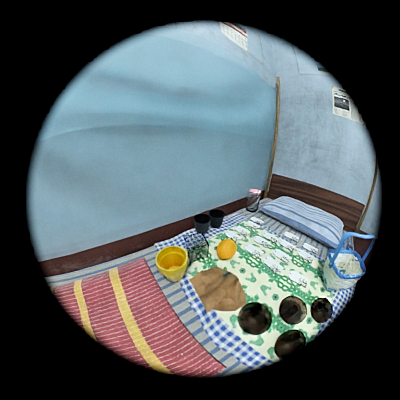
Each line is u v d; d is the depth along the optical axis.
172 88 0.403
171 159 0.521
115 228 0.464
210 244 0.548
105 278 0.311
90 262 0.421
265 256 0.477
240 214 0.803
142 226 0.542
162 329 0.225
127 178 0.437
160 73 0.349
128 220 0.491
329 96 0.476
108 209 0.425
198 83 0.452
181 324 0.246
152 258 0.459
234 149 0.734
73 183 0.315
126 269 0.364
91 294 0.251
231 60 0.479
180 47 0.324
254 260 0.461
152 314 0.260
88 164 0.333
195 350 0.180
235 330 0.232
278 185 1.009
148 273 0.377
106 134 0.337
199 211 0.733
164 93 0.395
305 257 0.442
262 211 0.803
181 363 0.141
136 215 0.508
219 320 0.263
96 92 0.253
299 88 0.638
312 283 0.324
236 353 0.170
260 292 0.334
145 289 0.331
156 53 0.294
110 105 0.305
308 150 0.769
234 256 0.484
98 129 0.314
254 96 0.678
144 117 0.393
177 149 0.521
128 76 0.291
